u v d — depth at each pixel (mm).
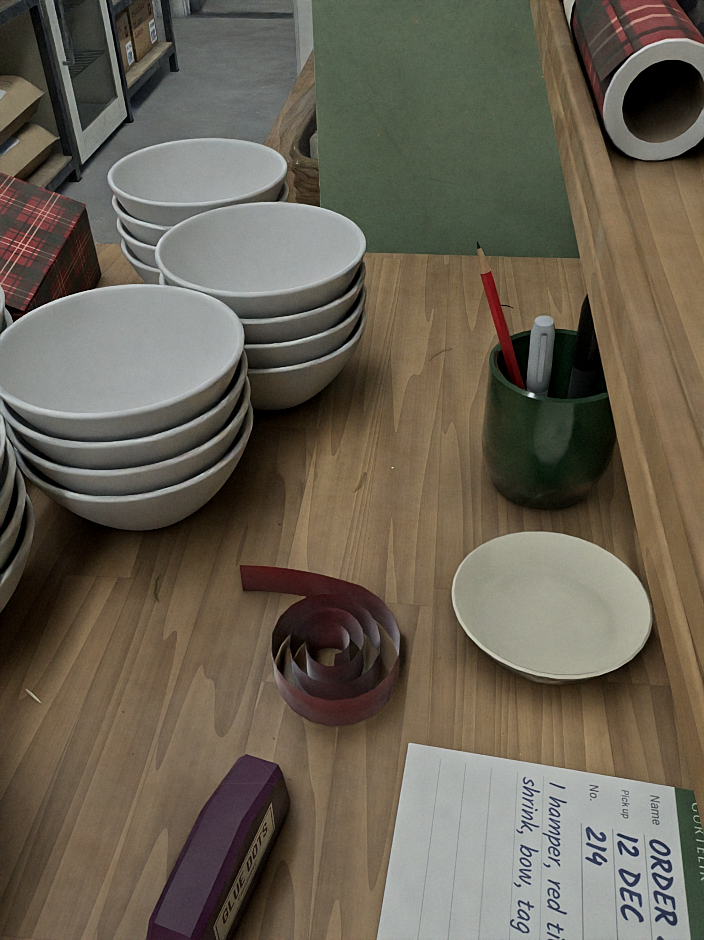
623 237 240
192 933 333
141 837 411
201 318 569
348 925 379
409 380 703
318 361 612
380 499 592
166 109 4114
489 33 843
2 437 451
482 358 727
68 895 391
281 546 559
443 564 543
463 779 429
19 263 698
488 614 506
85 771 438
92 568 547
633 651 461
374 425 657
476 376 706
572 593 518
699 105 306
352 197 959
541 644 489
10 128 2990
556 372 591
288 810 415
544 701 464
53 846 409
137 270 746
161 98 4244
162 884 394
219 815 363
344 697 457
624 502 585
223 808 366
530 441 535
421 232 976
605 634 493
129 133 3865
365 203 962
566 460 538
